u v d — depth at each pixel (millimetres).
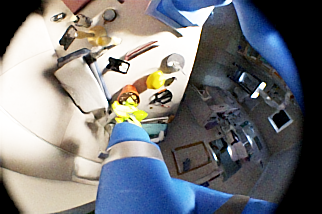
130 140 78
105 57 240
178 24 156
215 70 1118
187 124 1285
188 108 1520
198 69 1126
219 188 613
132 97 329
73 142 271
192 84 1386
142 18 145
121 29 168
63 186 97
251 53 496
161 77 301
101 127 587
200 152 979
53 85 169
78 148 295
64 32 96
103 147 562
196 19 101
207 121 1049
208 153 943
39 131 115
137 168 52
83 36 97
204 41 708
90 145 402
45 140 132
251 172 563
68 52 165
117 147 71
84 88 251
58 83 193
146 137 119
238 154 818
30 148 75
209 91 1382
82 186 151
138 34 193
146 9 113
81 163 295
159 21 157
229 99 1104
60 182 119
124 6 100
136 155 63
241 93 1264
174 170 868
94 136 465
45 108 143
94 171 378
